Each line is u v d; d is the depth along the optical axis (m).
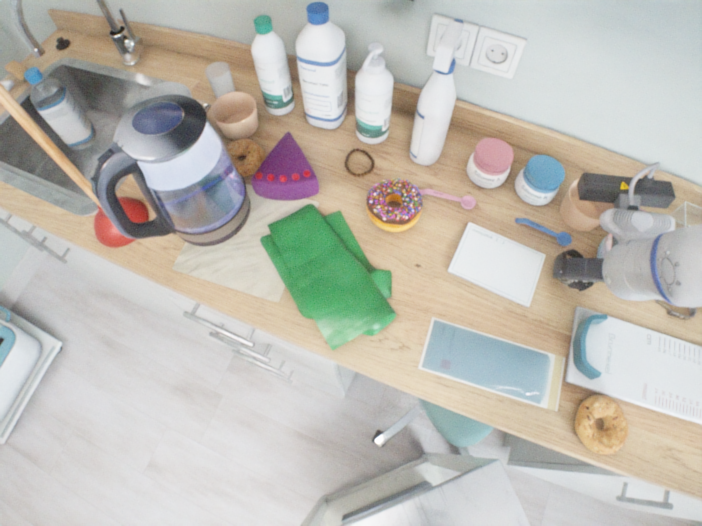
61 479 1.325
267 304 0.666
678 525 1.242
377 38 0.743
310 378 1.197
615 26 0.545
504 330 0.645
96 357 1.522
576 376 0.602
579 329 0.621
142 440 1.394
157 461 1.364
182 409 1.443
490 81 0.728
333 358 0.629
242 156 0.799
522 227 0.726
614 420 0.558
